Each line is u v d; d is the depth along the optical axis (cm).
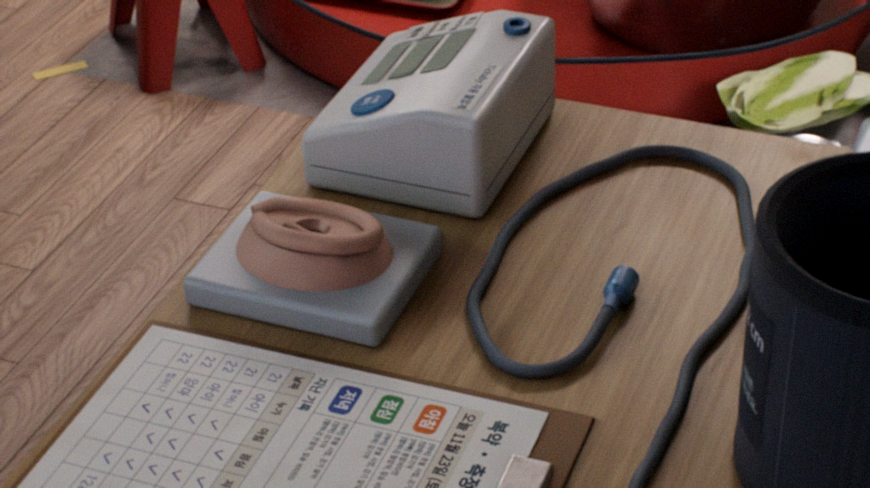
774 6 243.9
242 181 229.6
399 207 90.7
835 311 61.8
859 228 71.6
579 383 78.0
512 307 83.0
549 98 96.6
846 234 71.7
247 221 86.9
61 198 227.6
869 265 72.8
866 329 61.5
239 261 83.9
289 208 84.8
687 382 76.8
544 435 74.6
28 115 246.6
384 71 93.8
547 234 88.1
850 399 63.7
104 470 73.5
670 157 94.0
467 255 86.8
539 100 94.7
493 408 76.1
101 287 210.2
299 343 81.2
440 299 83.7
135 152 236.9
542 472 71.3
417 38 96.6
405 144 87.9
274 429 75.4
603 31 261.7
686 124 96.9
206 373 78.8
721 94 223.0
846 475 65.9
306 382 78.0
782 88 222.2
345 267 81.5
